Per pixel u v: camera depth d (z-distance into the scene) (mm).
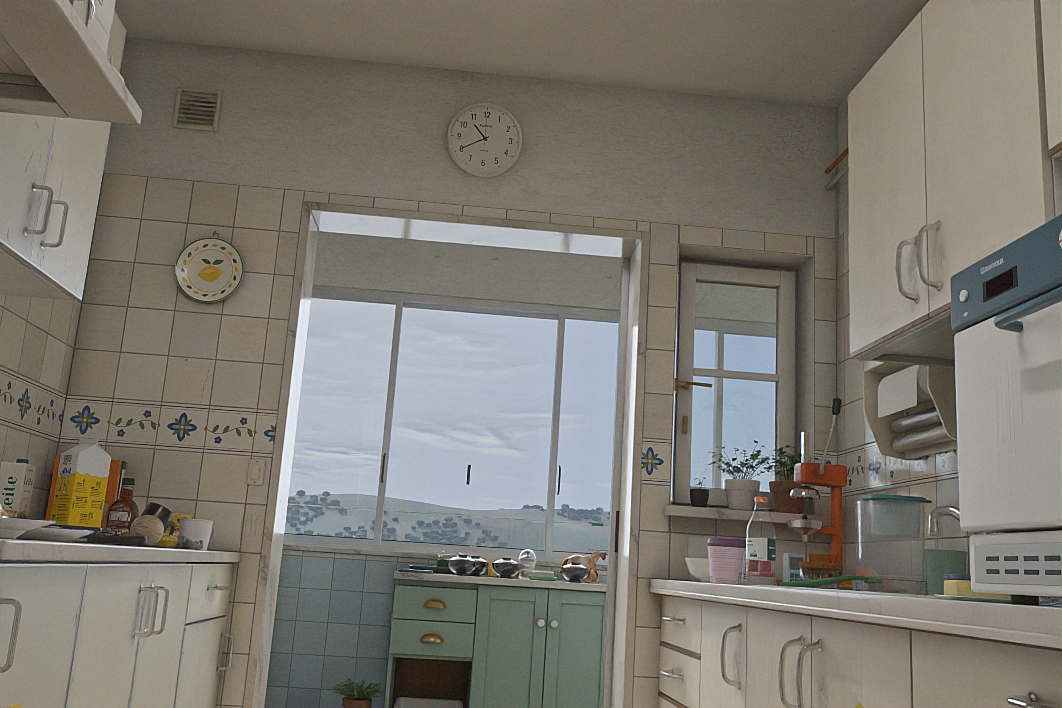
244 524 3046
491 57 3337
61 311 2995
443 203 3323
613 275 5117
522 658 4258
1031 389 1173
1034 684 1138
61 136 2102
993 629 1157
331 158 3329
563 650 4280
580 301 5072
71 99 1674
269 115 3342
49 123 2038
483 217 3318
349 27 3206
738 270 3481
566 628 4300
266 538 3036
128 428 3076
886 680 1511
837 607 1621
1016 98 1725
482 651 4242
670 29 3097
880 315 2216
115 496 2951
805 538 2934
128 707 2086
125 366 3116
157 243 3208
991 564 1248
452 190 3342
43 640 1609
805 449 2990
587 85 3468
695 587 2539
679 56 3253
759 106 3508
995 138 1784
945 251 1938
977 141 1848
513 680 4235
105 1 1745
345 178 3318
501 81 3442
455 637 4244
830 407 3289
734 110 3496
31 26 1443
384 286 4999
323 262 4998
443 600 4273
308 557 4681
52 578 1626
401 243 5055
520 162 3385
